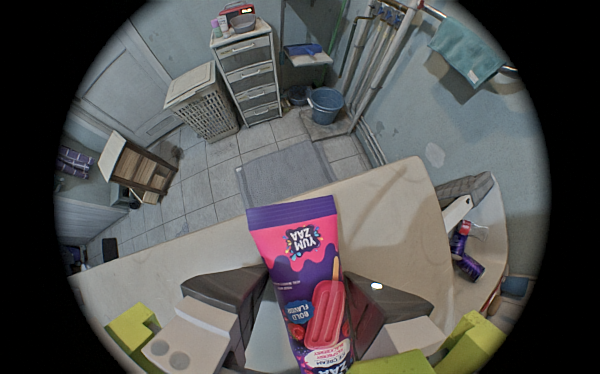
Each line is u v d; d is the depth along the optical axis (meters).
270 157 1.043
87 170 0.416
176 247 0.097
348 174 1.048
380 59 0.522
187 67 0.591
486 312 0.142
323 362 0.056
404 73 0.451
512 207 0.182
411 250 0.104
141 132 0.850
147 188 0.745
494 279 0.176
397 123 0.661
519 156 0.131
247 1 0.341
